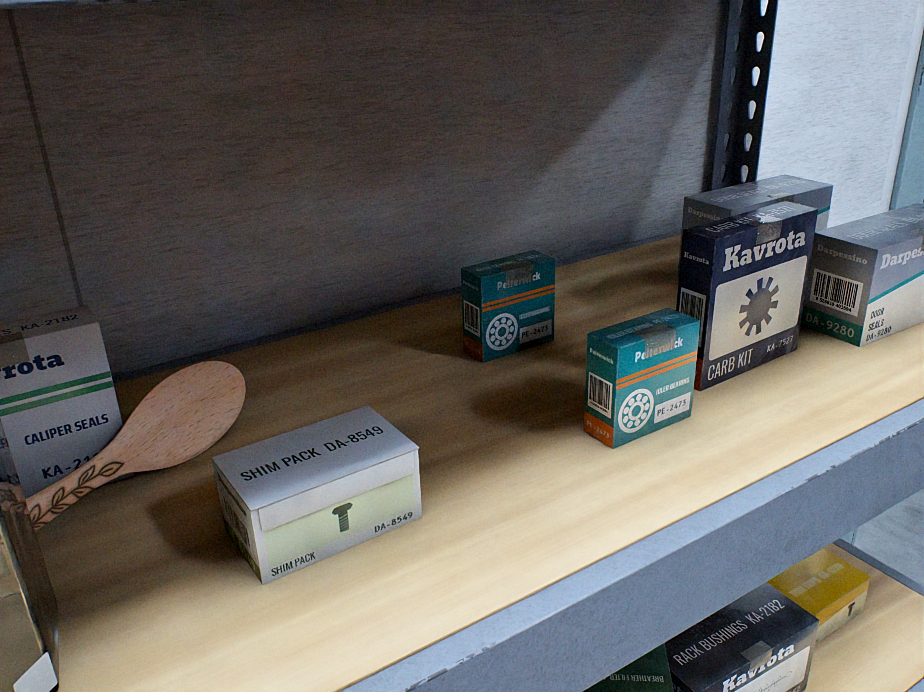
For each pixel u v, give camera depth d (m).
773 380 0.629
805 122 1.079
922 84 1.176
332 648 0.394
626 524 0.474
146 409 0.525
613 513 0.483
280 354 0.699
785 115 1.052
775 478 0.513
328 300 0.777
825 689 0.804
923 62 1.162
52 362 0.482
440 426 0.581
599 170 0.909
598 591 0.427
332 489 0.439
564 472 0.524
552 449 0.549
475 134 0.804
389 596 0.425
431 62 0.752
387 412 0.602
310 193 0.730
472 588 0.429
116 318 0.674
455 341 0.713
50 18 0.578
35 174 0.606
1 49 0.568
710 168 1.008
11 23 0.566
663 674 0.669
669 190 0.981
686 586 0.473
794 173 1.103
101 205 0.638
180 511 0.498
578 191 0.902
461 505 0.495
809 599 0.848
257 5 0.651
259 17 0.655
